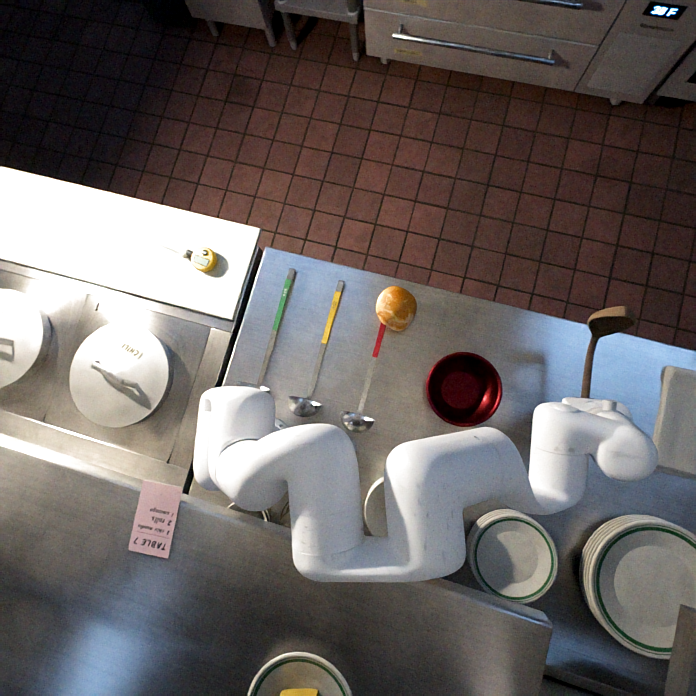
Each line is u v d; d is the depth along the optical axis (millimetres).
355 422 905
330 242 1994
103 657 716
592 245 1880
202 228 1067
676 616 823
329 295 1027
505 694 653
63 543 748
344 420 918
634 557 844
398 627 680
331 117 2081
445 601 678
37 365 1061
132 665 709
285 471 469
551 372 956
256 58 2164
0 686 725
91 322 1075
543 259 1891
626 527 842
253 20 1966
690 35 1497
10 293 1071
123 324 1031
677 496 898
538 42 1675
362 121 2063
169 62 2211
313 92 2108
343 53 2122
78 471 763
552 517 915
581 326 963
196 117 2150
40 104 2246
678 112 1925
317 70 2122
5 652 732
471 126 2008
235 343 1034
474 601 676
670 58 1597
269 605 702
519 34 1665
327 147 2061
